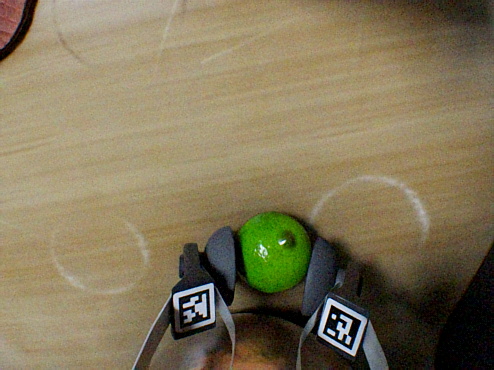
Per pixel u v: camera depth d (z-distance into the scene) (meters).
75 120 0.196
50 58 0.185
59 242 0.217
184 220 0.215
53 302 0.231
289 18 0.183
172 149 0.202
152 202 0.211
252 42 0.186
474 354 0.196
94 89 0.191
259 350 0.164
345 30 0.186
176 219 0.215
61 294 0.229
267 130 0.200
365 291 0.234
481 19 0.185
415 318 0.243
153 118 0.196
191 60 0.188
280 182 0.210
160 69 0.189
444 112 0.200
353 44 0.188
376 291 0.235
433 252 0.227
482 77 0.194
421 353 0.253
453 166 0.210
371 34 0.187
